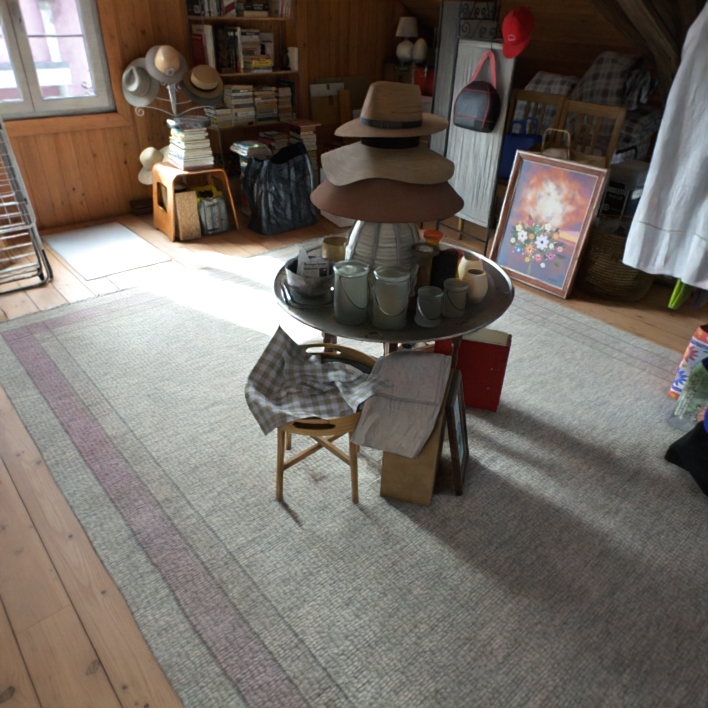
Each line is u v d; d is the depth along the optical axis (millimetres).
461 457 1989
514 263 3473
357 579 1625
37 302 3040
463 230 4235
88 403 2290
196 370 2518
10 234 3859
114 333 2773
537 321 3013
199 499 1868
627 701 1359
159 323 2872
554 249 3261
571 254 3191
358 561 1678
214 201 3911
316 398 1702
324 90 4972
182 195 3732
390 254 1846
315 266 1947
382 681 1382
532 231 3341
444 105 3833
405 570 1656
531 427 2243
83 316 2911
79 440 2098
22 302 3036
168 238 3911
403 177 1633
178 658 1415
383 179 1683
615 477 2015
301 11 4570
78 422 2186
